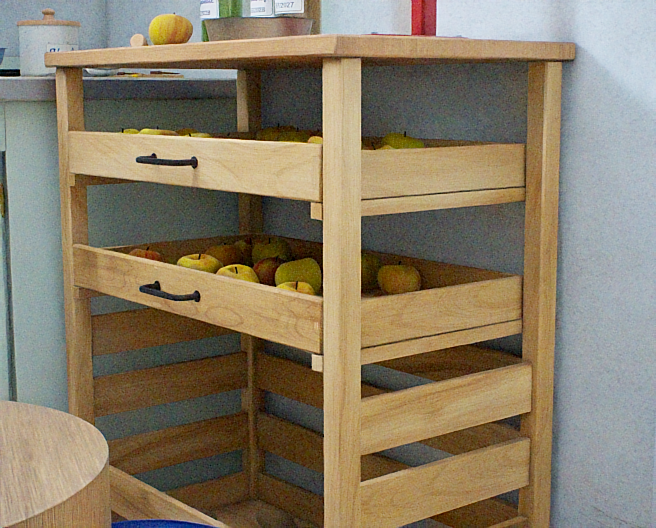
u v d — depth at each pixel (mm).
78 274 1912
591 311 1602
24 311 1988
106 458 1082
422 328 1517
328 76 1348
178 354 2197
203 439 2152
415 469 1509
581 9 1565
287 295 1454
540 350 1616
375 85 1911
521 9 1648
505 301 1614
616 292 1565
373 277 1787
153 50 1625
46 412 1230
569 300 1631
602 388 1600
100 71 2039
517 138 1678
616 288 1564
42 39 2065
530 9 1635
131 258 1768
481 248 1756
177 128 2138
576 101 1587
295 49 1368
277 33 1586
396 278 1716
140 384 2052
